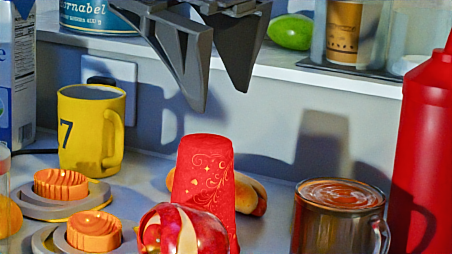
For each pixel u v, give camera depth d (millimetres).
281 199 917
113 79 1021
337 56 950
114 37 1049
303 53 1030
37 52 1083
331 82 909
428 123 693
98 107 909
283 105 947
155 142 1035
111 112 902
